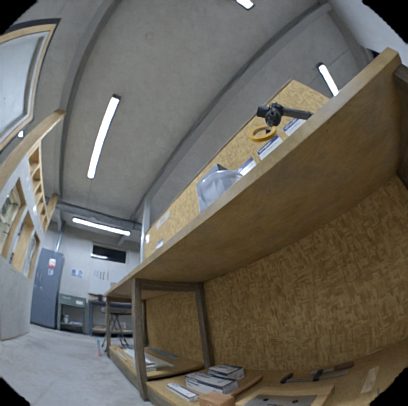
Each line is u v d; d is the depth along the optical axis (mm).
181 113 2192
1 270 765
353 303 435
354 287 461
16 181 1026
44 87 1320
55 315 2393
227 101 1891
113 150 2509
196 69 1689
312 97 844
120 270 4429
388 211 417
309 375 363
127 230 4172
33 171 1305
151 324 1753
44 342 1068
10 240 1007
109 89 1702
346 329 404
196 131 2222
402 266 303
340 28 836
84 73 1411
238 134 1435
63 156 2342
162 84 1803
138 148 2571
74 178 2808
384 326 263
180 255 691
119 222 3503
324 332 478
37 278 2488
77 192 3127
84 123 2001
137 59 1463
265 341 685
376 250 430
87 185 3024
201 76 1774
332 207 530
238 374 560
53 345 1105
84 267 3804
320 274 613
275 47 1273
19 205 1212
